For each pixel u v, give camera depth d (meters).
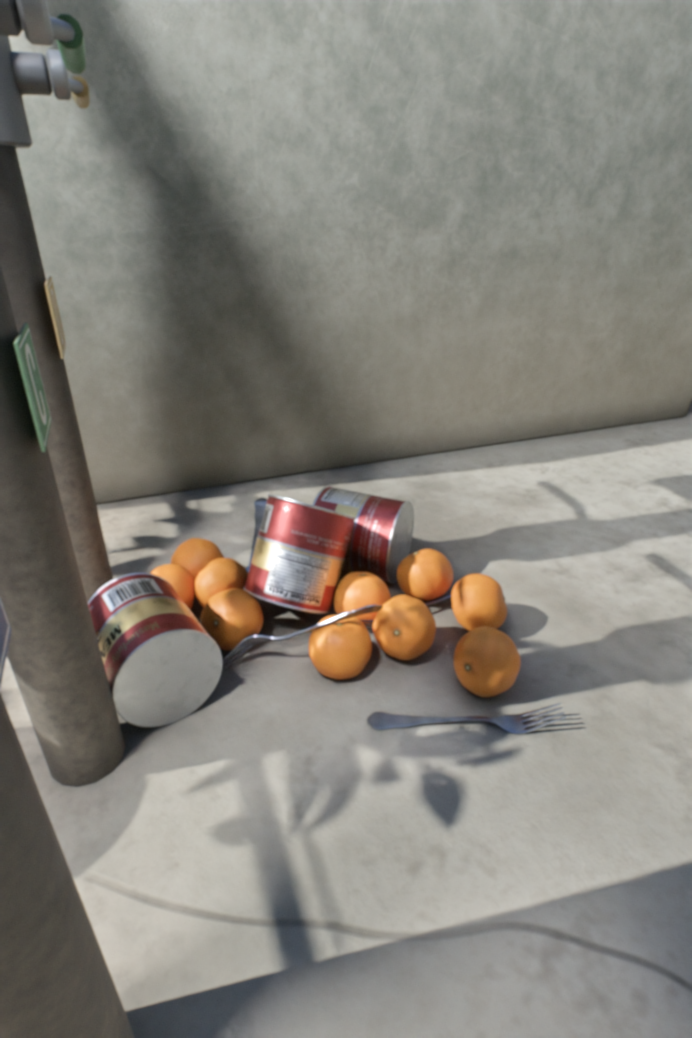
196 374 0.825
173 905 0.386
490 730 0.508
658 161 0.899
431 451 1.012
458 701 0.536
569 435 1.089
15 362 0.325
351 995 0.342
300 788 0.461
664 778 0.465
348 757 0.485
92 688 0.434
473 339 0.938
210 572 0.617
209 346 0.813
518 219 0.870
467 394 0.982
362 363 0.897
